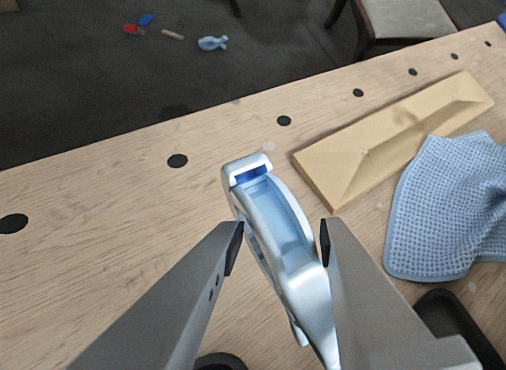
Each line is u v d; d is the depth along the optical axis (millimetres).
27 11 1167
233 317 329
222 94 1323
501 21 848
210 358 295
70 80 1116
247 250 363
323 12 1808
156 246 331
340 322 103
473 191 509
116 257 314
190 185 371
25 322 270
